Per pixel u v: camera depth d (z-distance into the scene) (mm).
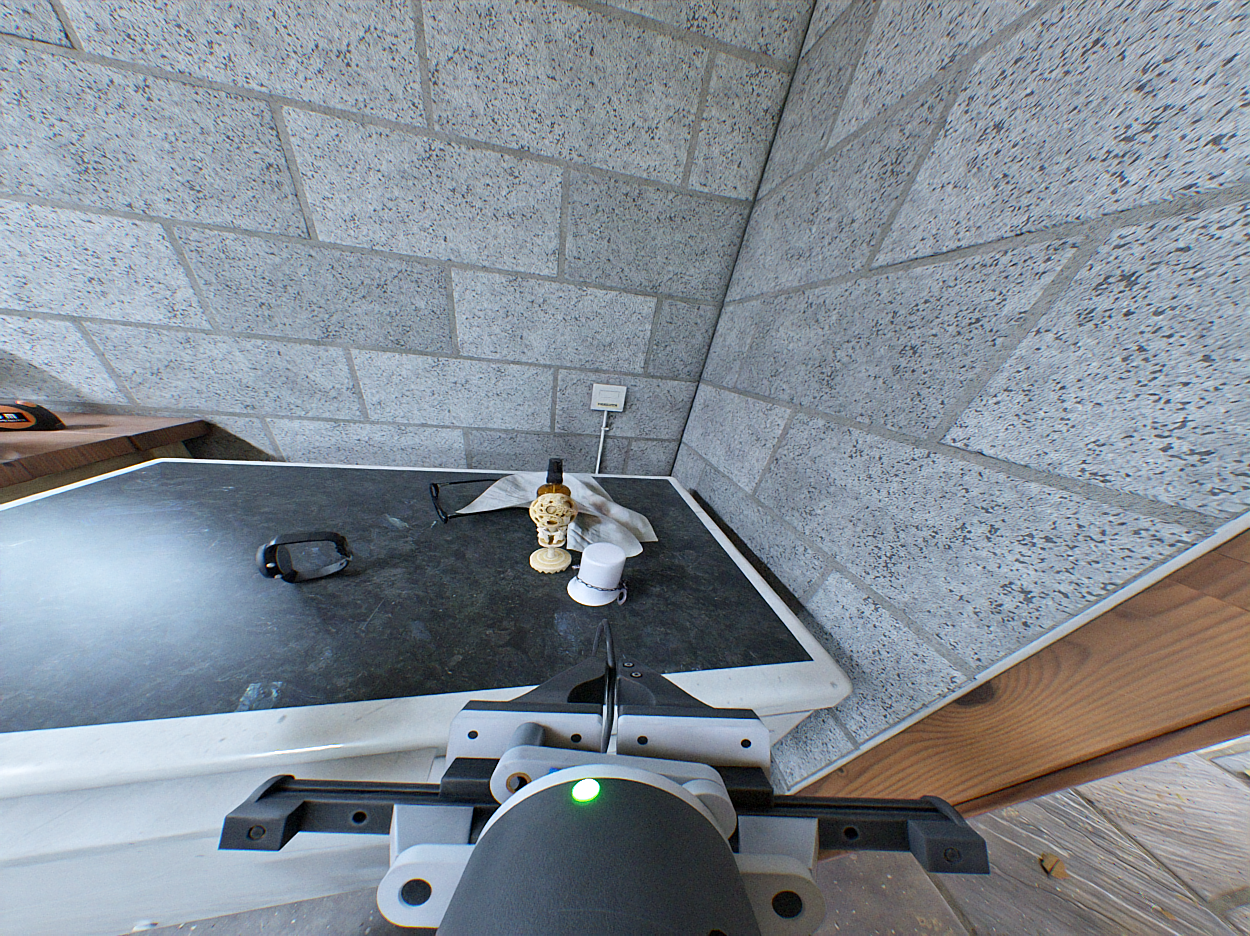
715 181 661
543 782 72
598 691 143
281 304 677
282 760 233
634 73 562
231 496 523
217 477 575
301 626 321
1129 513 226
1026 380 278
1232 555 205
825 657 354
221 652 288
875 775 413
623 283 742
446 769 94
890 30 415
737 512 692
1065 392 256
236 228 604
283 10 478
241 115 528
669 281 754
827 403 479
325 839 374
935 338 347
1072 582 249
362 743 242
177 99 510
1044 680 279
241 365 730
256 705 253
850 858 721
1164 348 216
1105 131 244
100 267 607
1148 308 222
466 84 543
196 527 443
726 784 87
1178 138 215
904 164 389
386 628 329
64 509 448
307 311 690
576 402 891
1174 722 221
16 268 592
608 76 560
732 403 734
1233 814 883
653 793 68
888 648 378
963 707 331
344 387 787
